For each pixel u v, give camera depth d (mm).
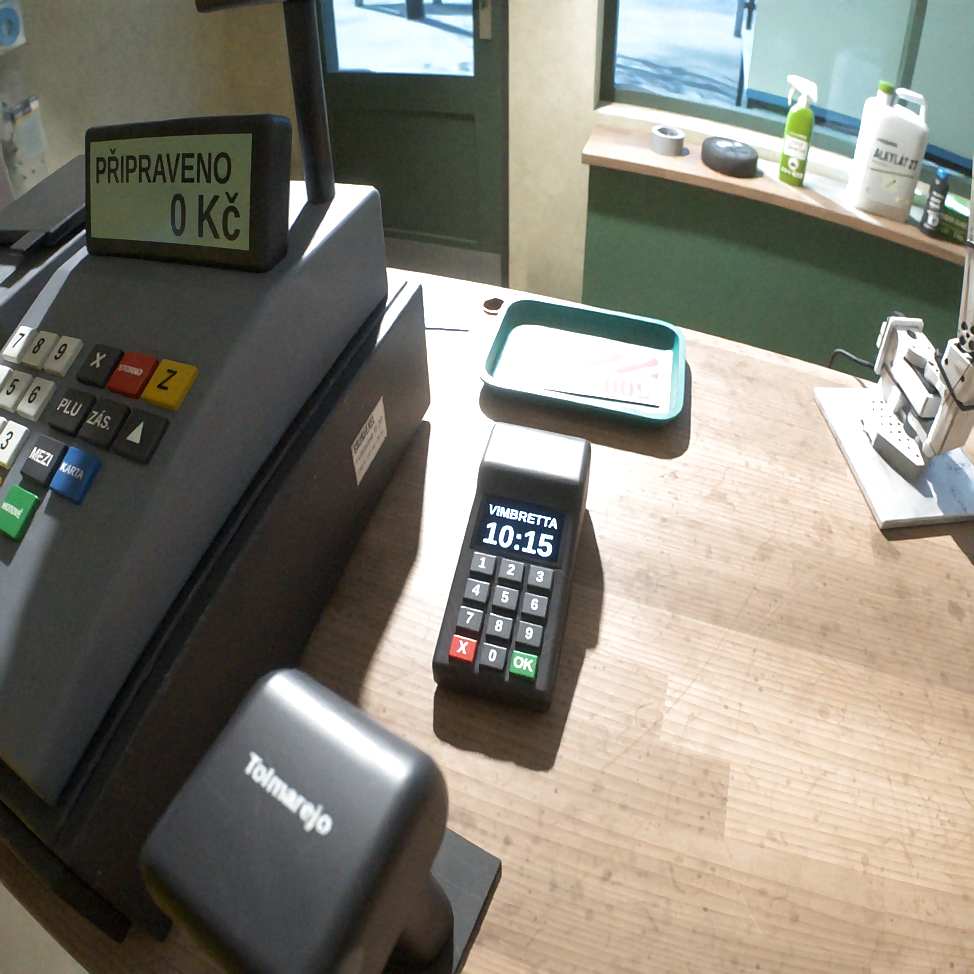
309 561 388
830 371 610
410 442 538
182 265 361
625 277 1927
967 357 419
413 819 156
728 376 599
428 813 163
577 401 542
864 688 382
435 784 167
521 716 380
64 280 369
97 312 344
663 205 1754
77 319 344
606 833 333
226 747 160
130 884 248
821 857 315
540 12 1759
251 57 2128
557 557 408
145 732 254
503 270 2398
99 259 380
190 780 155
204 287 340
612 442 537
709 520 480
